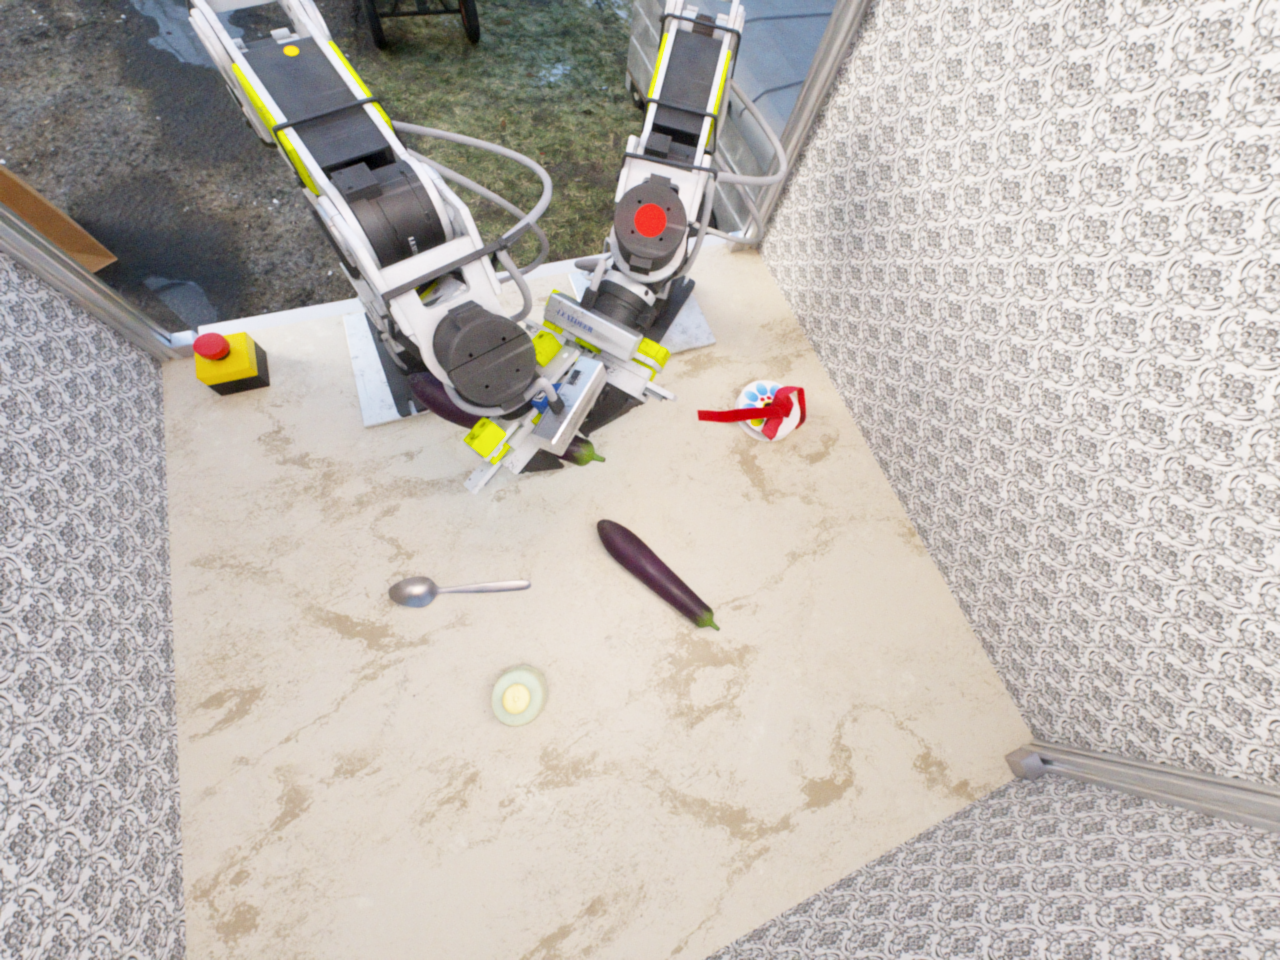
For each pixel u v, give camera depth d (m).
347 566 0.645
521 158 0.456
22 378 0.497
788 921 0.546
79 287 0.578
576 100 2.443
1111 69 0.411
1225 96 0.358
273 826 0.535
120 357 0.640
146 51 2.195
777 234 0.887
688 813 0.588
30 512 0.465
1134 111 0.405
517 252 2.026
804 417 0.798
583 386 0.407
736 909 0.559
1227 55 0.352
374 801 0.554
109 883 0.437
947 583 0.741
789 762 0.623
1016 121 0.487
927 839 0.594
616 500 0.728
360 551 0.655
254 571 0.629
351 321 0.775
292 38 0.404
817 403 0.841
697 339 0.848
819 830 0.599
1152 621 0.498
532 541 0.689
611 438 0.766
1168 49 0.378
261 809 0.539
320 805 0.547
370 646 0.613
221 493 0.660
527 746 0.594
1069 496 0.539
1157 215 0.410
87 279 0.590
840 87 0.671
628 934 0.538
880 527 0.766
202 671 0.581
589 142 2.338
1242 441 0.400
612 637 0.654
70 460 0.524
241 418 0.703
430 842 0.547
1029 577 0.612
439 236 0.342
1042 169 0.477
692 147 0.466
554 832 0.565
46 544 0.471
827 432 0.821
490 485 0.712
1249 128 0.352
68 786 0.428
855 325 0.769
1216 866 0.420
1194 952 0.360
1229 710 0.459
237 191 1.963
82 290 0.582
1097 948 0.389
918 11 0.545
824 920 0.527
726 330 0.876
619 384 0.477
